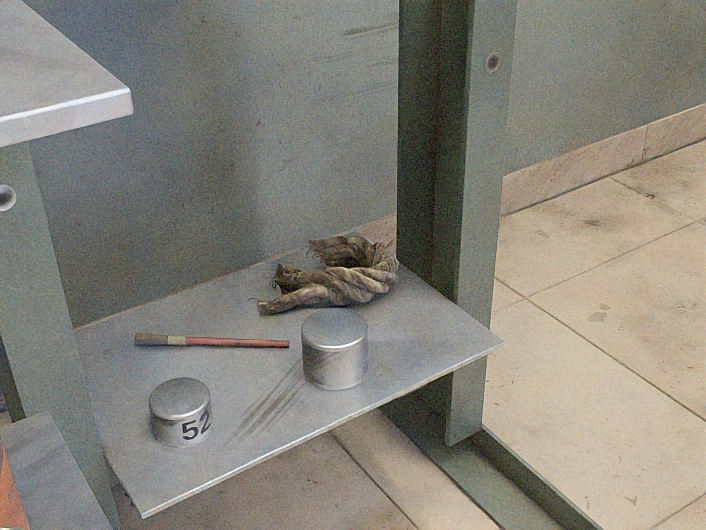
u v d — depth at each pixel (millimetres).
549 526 957
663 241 1461
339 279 883
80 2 960
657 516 975
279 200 1240
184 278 1208
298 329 869
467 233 861
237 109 1134
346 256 956
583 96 1515
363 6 1173
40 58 191
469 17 745
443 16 846
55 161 1026
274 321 881
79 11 964
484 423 1103
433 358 828
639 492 1004
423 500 1000
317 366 781
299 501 1001
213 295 922
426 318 881
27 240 602
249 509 992
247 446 734
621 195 1597
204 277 1227
